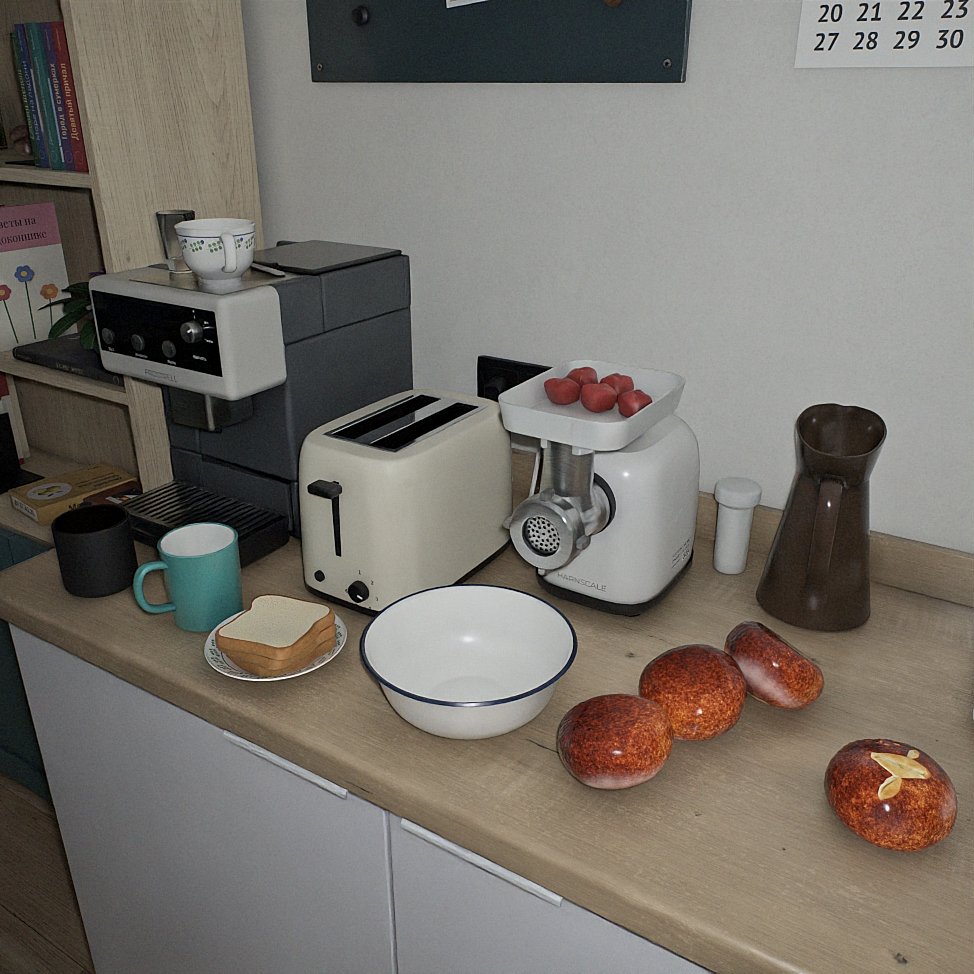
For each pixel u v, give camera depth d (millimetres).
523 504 913
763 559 1154
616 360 1205
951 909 666
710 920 656
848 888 683
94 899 1291
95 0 1126
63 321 1376
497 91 1165
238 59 1326
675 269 1119
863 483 963
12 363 1455
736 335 1106
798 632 1001
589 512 937
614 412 958
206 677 924
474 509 1071
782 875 694
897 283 991
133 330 1087
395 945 922
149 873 1164
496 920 811
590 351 1222
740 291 1086
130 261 1248
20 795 2031
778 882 688
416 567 1001
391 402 1124
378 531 971
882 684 914
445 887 835
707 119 1039
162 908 1179
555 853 715
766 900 673
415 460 965
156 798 1083
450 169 1242
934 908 666
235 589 1002
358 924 937
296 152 1375
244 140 1367
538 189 1181
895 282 991
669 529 1010
